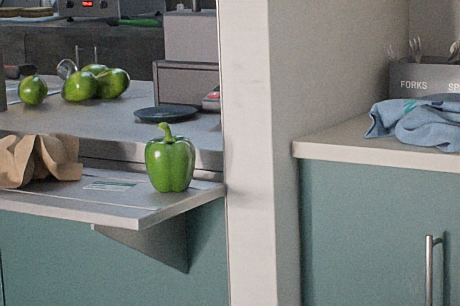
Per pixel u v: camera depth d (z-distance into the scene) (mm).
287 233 2029
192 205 1944
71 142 2134
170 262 2106
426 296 1894
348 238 2004
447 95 2055
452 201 1880
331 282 2042
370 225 1974
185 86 2431
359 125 2114
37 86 2543
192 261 2147
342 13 2134
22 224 2375
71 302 2344
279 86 1959
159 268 2195
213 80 2389
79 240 2295
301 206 2044
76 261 2312
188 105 2439
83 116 2436
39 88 2545
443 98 2041
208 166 2063
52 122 2380
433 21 2364
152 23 4111
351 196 1983
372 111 2009
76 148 2137
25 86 2543
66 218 1903
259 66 1936
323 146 1967
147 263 2209
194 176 2098
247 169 1994
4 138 2172
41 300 2391
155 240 2060
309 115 2059
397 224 1945
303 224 2049
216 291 2131
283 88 1972
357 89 2215
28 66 3082
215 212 2094
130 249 2226
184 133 2207
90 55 4292
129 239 1994
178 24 2444
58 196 1970
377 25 2266
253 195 1998
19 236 2387
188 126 2277
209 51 2415
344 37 2150
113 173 2137
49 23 4442
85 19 4546
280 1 1937
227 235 2045
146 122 2338
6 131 2324
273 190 1975
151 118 2316
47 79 3004
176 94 2449
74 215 1892
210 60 2418
